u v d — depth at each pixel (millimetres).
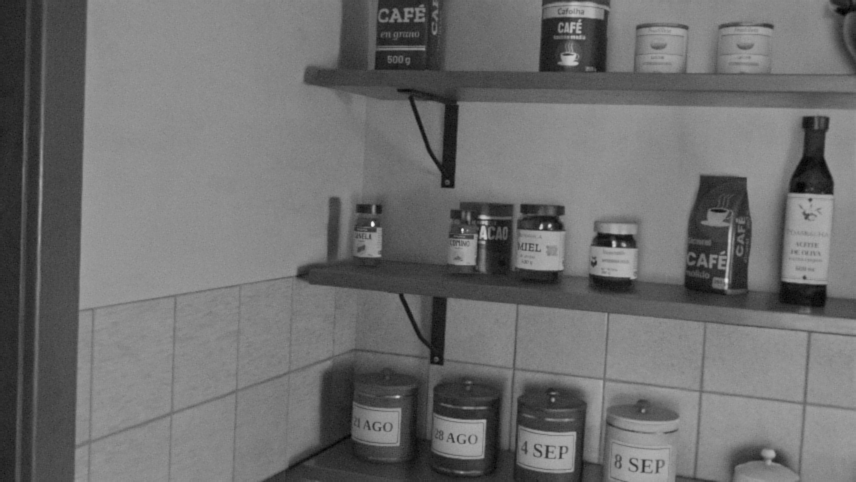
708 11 1495
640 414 1407
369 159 1705
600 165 1563
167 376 1212
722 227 1400
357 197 1697
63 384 1016
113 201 1094
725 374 1507
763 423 1491
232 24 1294
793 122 1458
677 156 1520
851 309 1301
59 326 1004
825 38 1438
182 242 1223
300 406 1551
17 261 972
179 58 1191
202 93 1241
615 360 1567
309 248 1542
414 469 1498
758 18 1469
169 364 1215
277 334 1465
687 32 1378
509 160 1616
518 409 1458
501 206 1526
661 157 1528
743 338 1496
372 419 1517
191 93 1219
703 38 1499
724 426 1511
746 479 1335
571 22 1393
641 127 1537
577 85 1324
